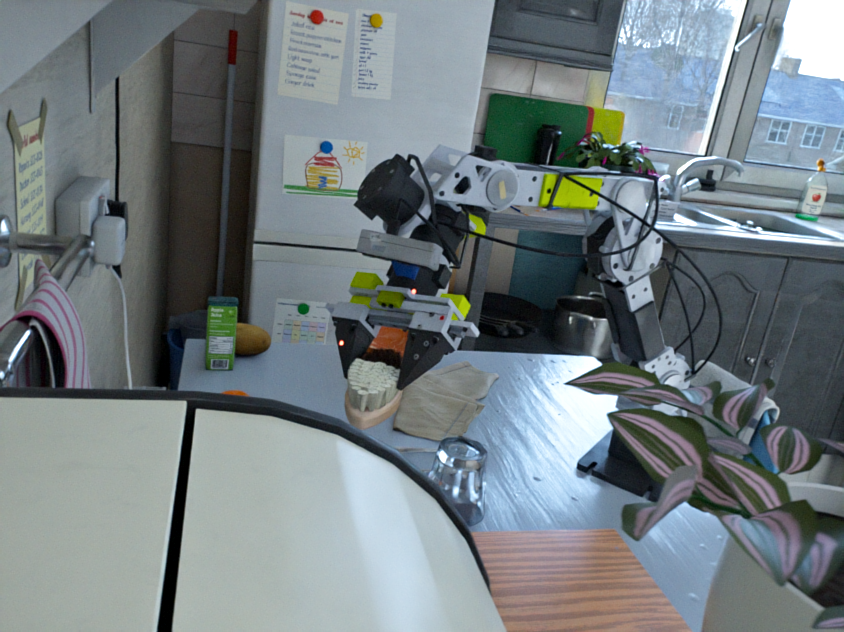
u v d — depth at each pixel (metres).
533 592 0.829
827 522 0.327
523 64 2.574
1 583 0.210
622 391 0.460
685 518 1.027
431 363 0.783
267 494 0.277
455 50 1.876
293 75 1.802
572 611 0.810
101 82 0.977
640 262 0.966
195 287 2.575
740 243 2.309
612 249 0.952
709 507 0.367
